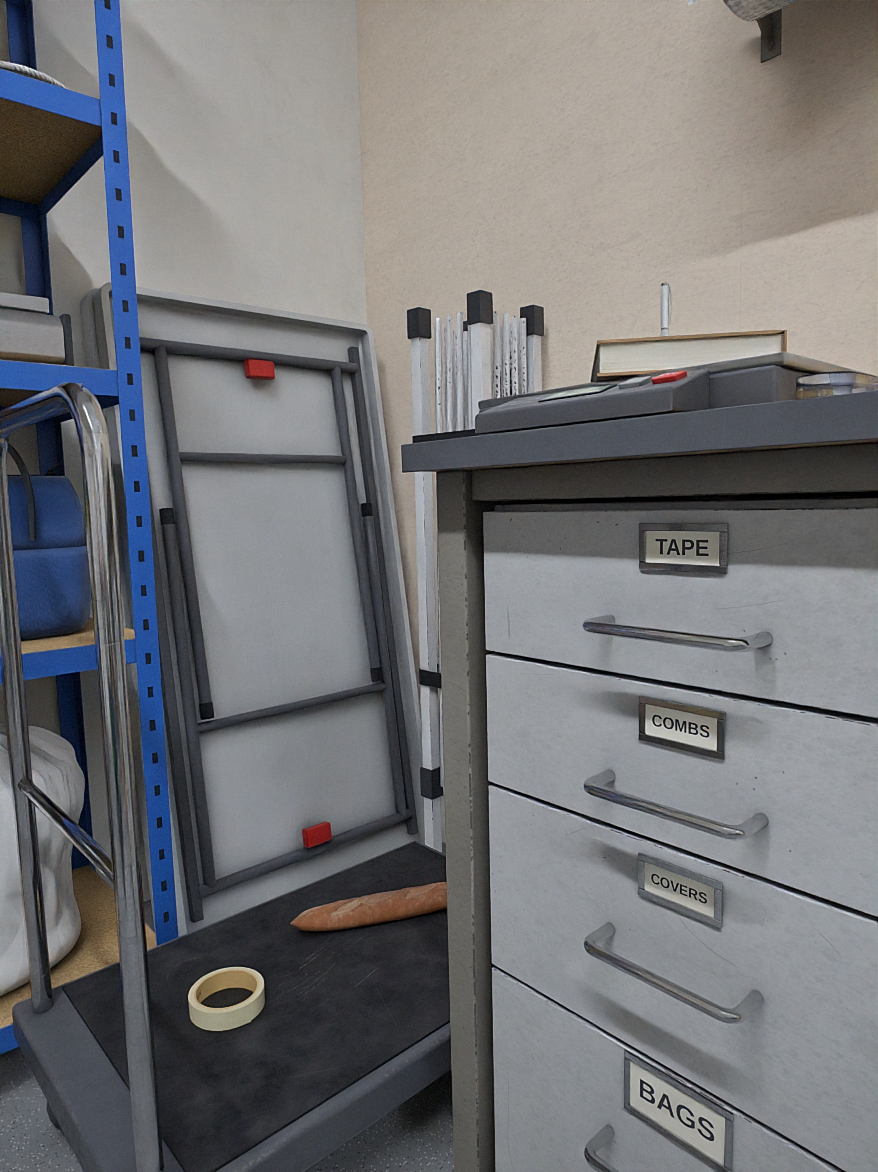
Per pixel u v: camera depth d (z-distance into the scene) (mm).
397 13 1691
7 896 1060
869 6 1009
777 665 519
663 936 607
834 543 484
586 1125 686
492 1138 800
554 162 1413
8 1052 1132
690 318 1241
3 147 1130
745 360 561
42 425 1378
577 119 1367
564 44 1372
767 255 1140
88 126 1077
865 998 494
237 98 1610
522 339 1414
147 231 1503
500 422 666
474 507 726
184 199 1548
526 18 1430
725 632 545
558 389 691
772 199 1127
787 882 527
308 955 1076
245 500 1540
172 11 1507
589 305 1384
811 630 500
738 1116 570
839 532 481
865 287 1045
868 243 1037
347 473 1683
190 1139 763
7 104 1011
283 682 1562
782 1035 539
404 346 1773
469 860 756
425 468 701
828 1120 519
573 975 681
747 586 530
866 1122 500
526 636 687
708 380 576
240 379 1556
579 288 1397
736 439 480
